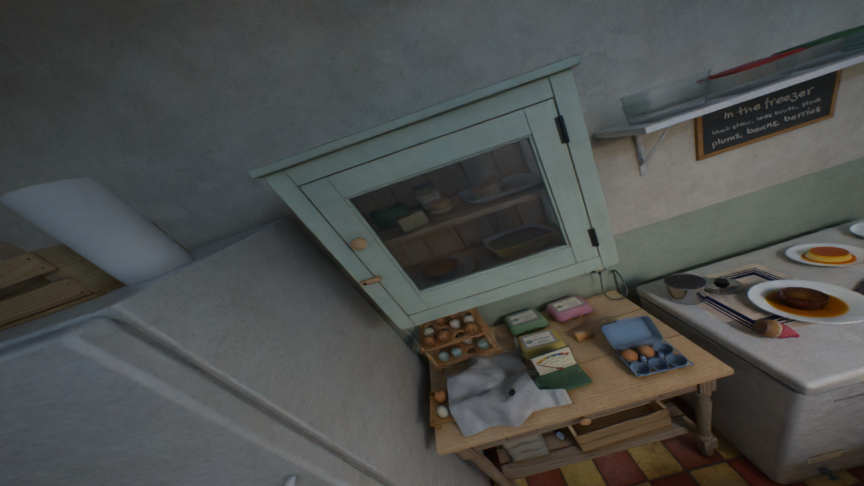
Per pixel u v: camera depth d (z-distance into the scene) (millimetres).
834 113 952
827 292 832
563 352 890
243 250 631
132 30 668
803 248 1024
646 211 1063
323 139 825
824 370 664
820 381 648
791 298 818
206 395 408
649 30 778
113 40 673
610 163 955
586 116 872
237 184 861
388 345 1049
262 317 578
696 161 984
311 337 682
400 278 680
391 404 849
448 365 1122
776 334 745
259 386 490
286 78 745
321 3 679
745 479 1033
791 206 1122
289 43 710
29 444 388
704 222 1115
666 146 946
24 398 347
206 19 672
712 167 1002
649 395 786
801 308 806
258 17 680
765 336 772
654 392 781
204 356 434
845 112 954
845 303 786
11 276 458
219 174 842
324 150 510
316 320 736
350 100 784
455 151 549
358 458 613
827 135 988
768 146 985
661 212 1072
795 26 811
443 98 806
